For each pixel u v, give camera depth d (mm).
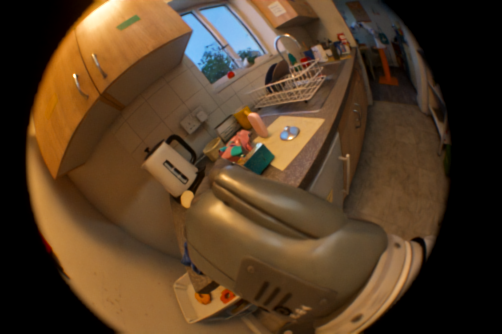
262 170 340
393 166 630
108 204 490
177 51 422
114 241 405
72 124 172
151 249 635
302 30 1057
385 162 721
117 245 403
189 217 62
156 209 664
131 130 528
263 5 654
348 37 759
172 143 659
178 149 682
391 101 922
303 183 261
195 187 466
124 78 288
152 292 314
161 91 571
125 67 250
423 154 325
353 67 493
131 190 573
